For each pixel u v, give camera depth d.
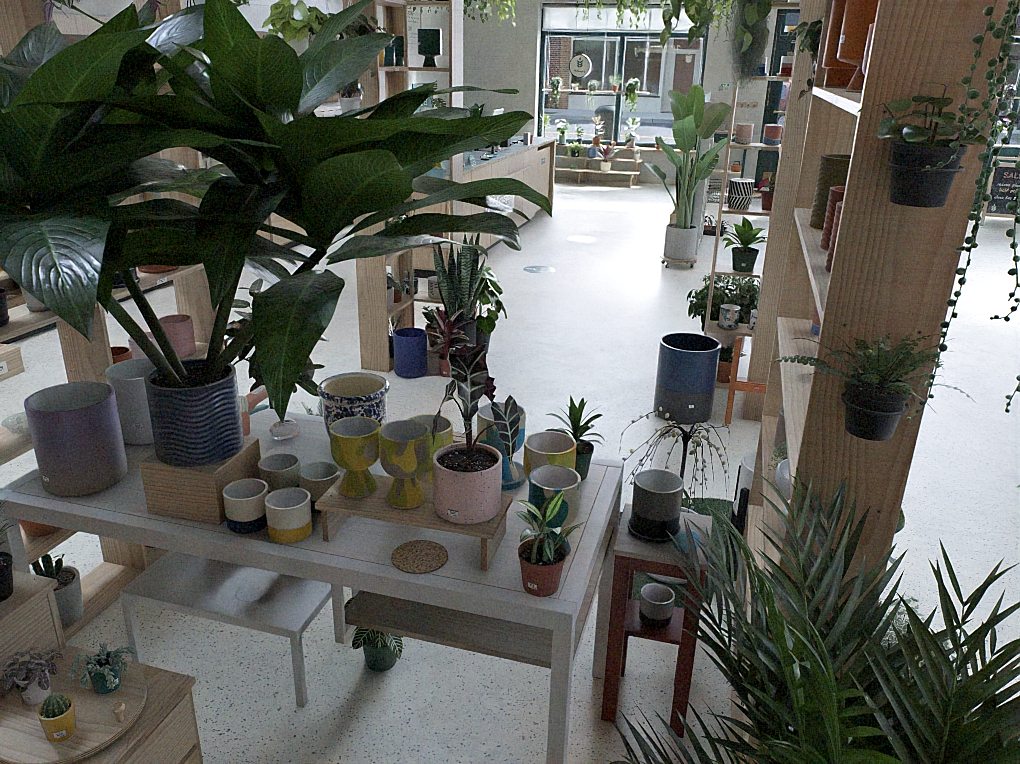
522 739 2.268
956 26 1.167
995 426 4.333
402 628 1.839
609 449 3.977
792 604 1.298
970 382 4.936
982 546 3.238
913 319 1.326
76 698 1.803
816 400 1.420
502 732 2.290
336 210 1.557
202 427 1.836
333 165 1.379
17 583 1.916
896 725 1.300
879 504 1.455
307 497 1.837
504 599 1.659
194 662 2.527
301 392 4.566
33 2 2.238
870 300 1.335
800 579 1.318
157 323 1.899
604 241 8.579
